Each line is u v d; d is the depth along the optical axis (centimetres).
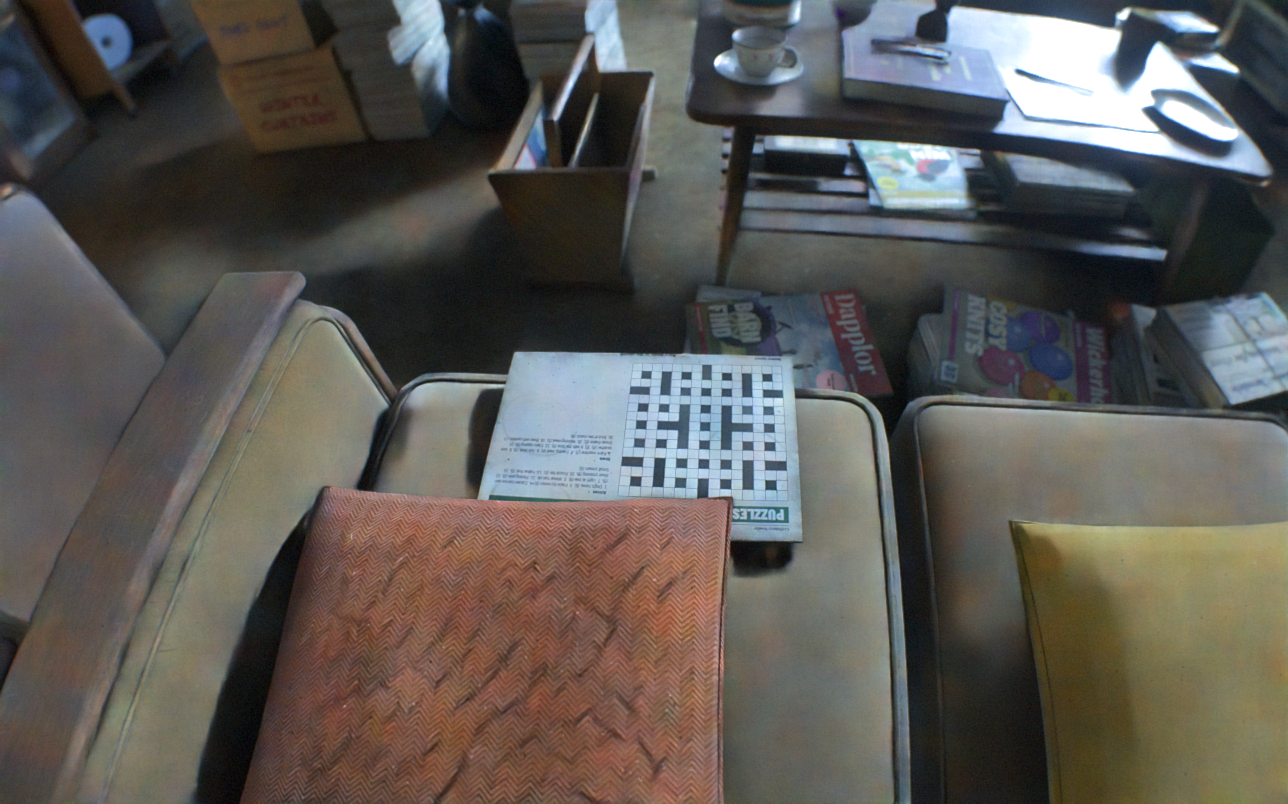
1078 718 35.3
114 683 34.1
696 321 97.7
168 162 192.3
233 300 53.4
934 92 86.4
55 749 29.0
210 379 47.5
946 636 48.0
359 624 40.3
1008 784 39.3
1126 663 35.0
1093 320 118.7
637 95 135.8
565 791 33.5
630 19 221.3
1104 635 36.8
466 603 41.4
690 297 128.9
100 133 223.6
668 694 37.7
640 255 137.6
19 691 31.2
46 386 87.3
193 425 44.7
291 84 164.1
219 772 39.7
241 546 44.9
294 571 51.1
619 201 112.4
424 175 164.6
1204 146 82.8
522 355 66.2
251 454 47.8
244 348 49.4
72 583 36.4
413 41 161.3
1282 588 35.5
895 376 113.6
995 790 39.3
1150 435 56.2
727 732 43.4
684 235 140.7
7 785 27.1
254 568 45.9
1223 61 109.9
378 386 69.1
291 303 54.0
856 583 50.8
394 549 44.0
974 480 55.4
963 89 85.6
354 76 161.3
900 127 86.6
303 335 55.2
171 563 40.2
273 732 36.8
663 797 33.8
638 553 43.3
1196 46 112.2
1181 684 33.1
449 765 34.9
